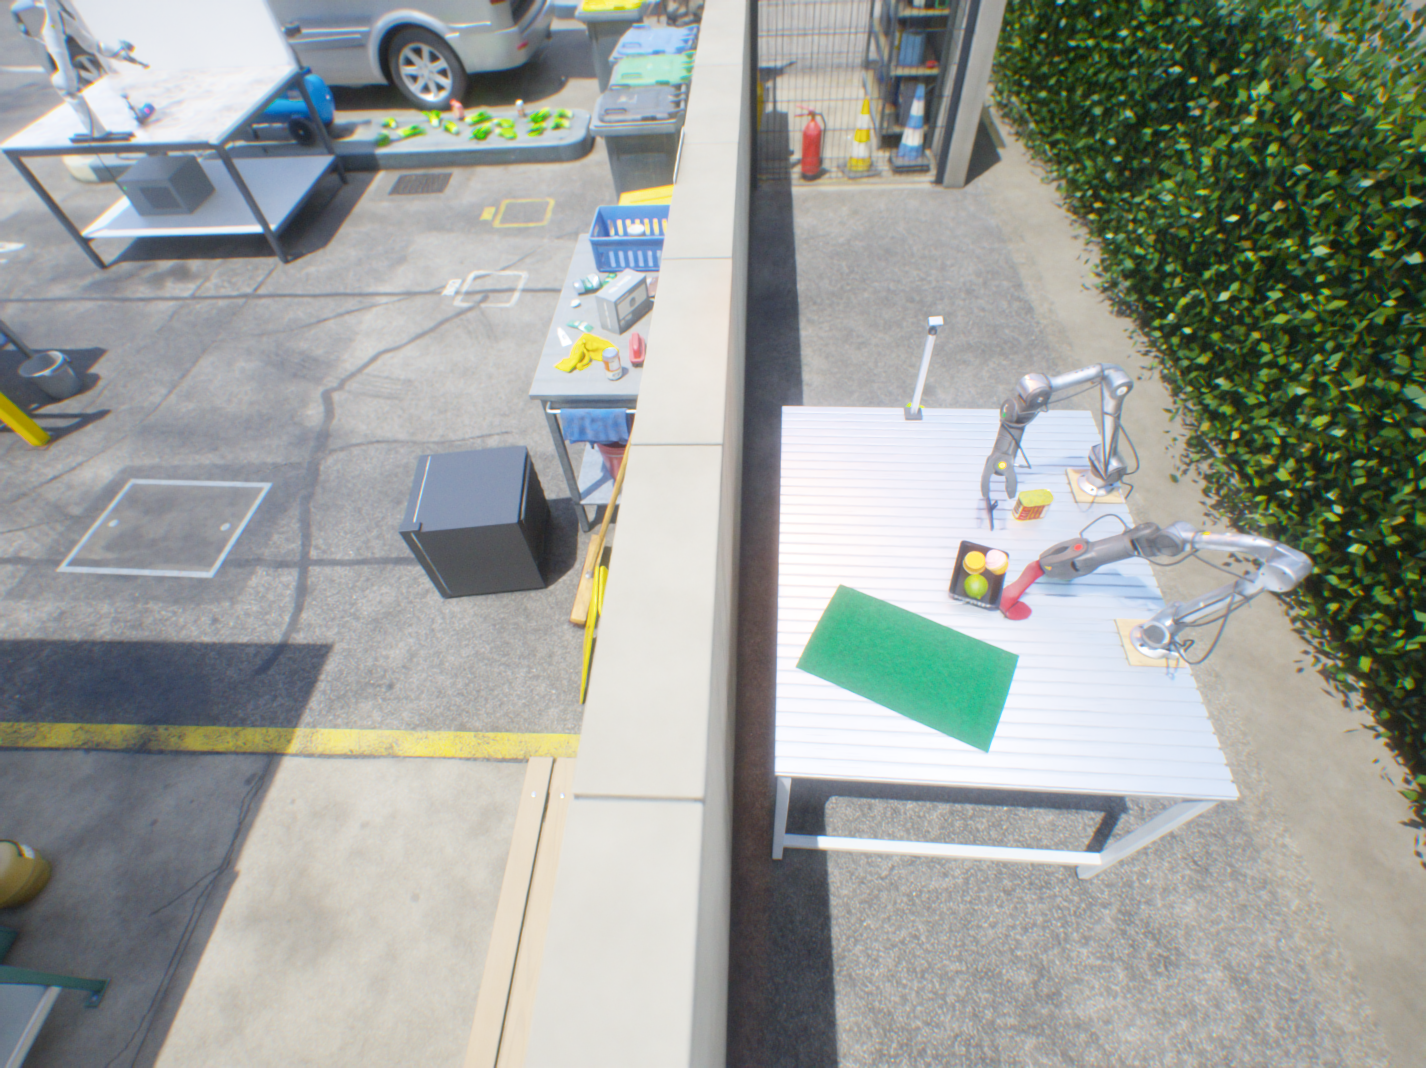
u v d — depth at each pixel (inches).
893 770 65.38
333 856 96.79
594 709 45.79
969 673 71.04
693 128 102.34
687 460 59.75
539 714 108.80
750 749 103.89
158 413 158.56
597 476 128.44
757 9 177.36
